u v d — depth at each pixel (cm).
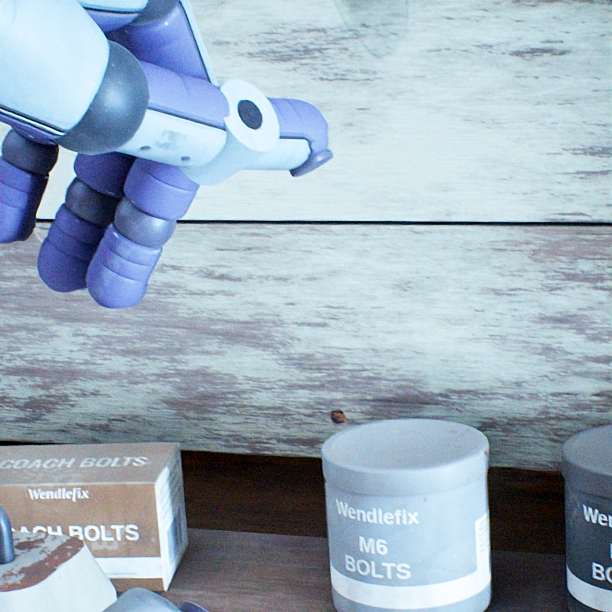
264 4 102.3
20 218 45.2
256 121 39.2
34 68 34.6
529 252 100.5
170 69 39.4
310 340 106.7
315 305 106.0
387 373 105.5
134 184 42.5
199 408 110.5
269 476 122.5
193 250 107.9
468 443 97.8
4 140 44.9
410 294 103.7
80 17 35.4
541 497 115.9
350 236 104.1
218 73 104.4
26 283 112.5
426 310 103.6
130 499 102.6
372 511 94.8
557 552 116.5
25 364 114.1
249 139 38.8
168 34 38.5
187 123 37.8
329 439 99.8
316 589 102.8
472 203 101.0
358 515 95.4
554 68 97.4
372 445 98.5
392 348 104.9
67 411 113.9
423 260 102.9
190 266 108.2
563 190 98.9
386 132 101.7
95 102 36.0
